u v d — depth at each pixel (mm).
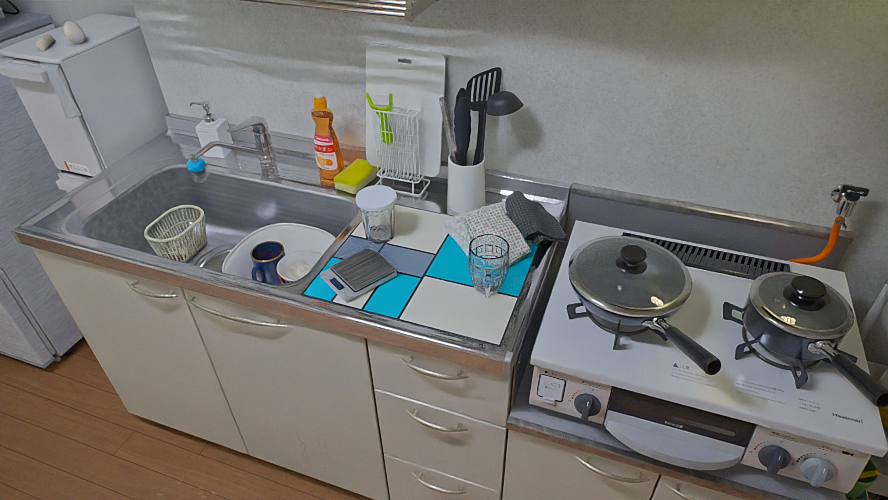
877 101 1085
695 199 1326
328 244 1477
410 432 1317
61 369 2056
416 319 1120
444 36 1298
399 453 1391
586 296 1018
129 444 1820
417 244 1300
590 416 1088
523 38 1241
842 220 1186
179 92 1671
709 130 1223
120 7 1714
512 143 1401
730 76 1146
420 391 1208
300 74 1491
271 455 1644
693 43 1133
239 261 1440
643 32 1152
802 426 927
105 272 1356
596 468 1123
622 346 1060
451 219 1316
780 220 1277
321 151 1472
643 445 1032
